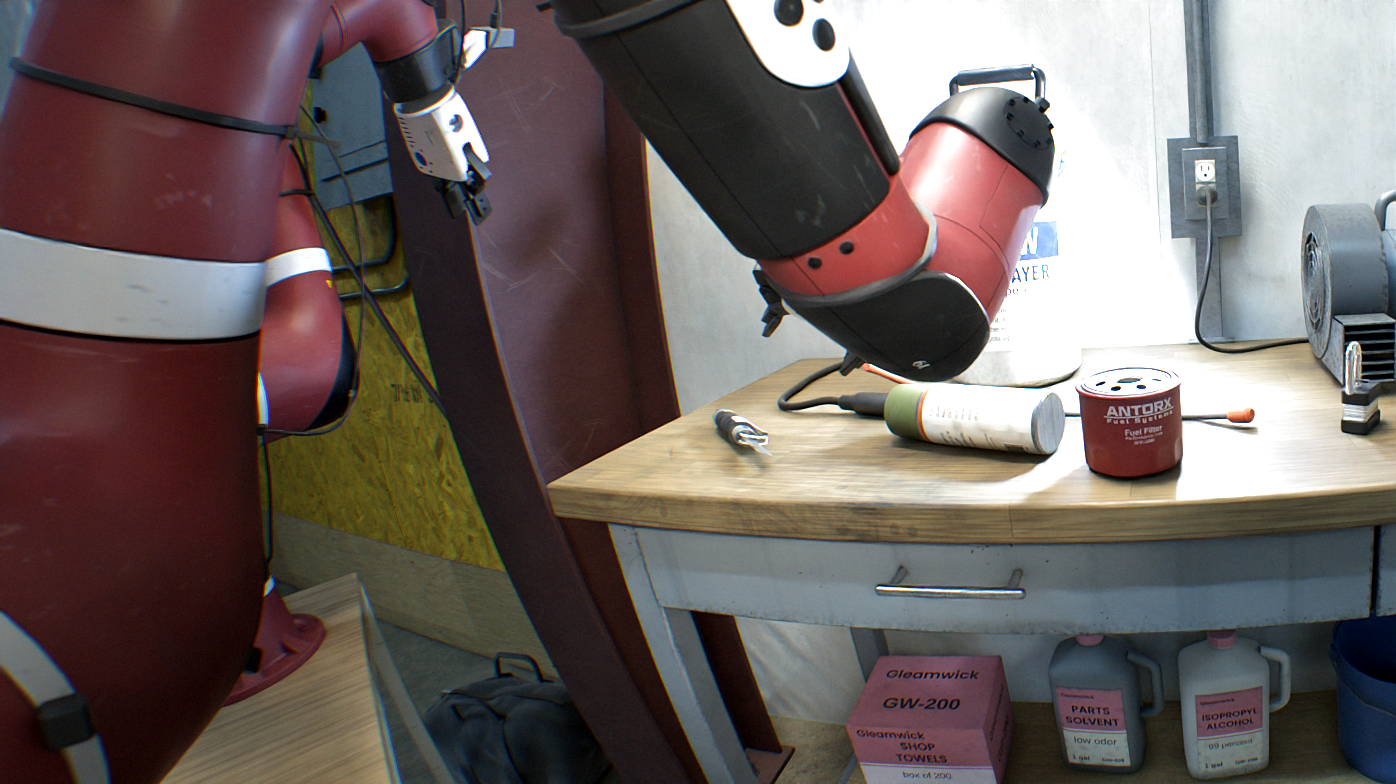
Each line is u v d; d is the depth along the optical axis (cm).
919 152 36.8
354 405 117.8
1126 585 62.7
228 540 11.2
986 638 131.3
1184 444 70.4
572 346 92.0
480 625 128.7
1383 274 85.1
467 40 51.8
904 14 111.3
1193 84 112.0
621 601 95.5
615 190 101.6
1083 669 102.7
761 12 18.8
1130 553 62.2
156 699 6.4
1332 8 112.6
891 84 113.3
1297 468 62.6
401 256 111.8
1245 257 119.4
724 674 118.1
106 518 6.7
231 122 11.1
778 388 96.6
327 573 127.5
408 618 129.3
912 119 114.4
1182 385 92.3
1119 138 116.0
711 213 23.0
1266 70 114.2
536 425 82.4
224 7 10.0
